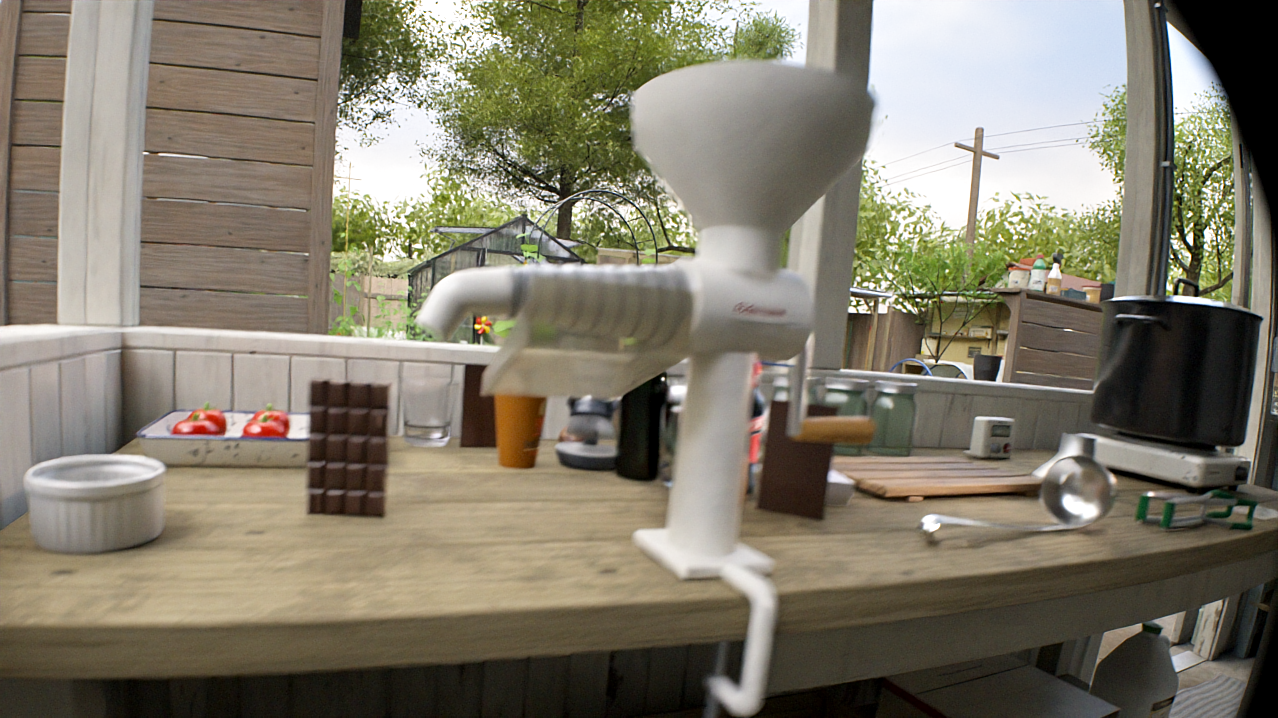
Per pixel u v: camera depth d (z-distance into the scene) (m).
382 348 1.015
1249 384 0.974
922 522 0.631
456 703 1.149
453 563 0.495
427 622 0.409
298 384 0.988
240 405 0.969
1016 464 1.187
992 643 0.672
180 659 0.369
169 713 1.009
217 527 0.533
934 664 0.648
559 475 0.821
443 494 0.690
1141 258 1.534
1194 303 0.979
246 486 0.664
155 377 0.929
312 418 0.573
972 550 0.617
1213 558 0.689
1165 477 1.038
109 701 0.851
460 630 0.416
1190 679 1.863
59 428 0.690
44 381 0.646
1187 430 1.008
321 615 0.393
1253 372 0.976
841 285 1.237
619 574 0.498
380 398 0.576
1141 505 0.753
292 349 0.978
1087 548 0.641
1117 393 1.114
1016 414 1.441
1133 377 1.081
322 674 1.071
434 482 0.739
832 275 1.228
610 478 0.826
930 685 1.171
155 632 0.363
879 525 0.690
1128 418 1.090
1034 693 1.141
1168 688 1.119
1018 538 0.668
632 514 0.667
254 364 0.966
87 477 0.514
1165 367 1.028
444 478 0.761
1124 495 0.948
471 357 1.057
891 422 1.326
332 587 0.435
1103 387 1.154
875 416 1.311
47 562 0.426
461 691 1.148
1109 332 1.142
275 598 0.410
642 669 1.248
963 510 0.784
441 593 0.439
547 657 1.185
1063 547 0.641
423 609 0.412
